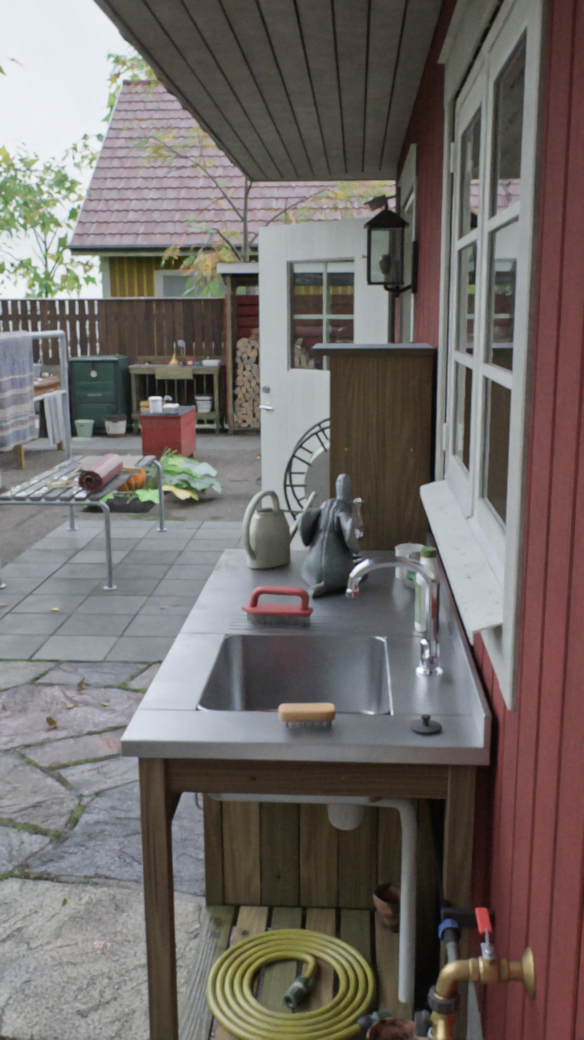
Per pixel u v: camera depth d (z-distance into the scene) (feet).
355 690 7.000
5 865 9.400
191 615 7.403
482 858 5.753
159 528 23.695
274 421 19.131
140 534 23.202
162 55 10.656
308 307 42.373
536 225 4.149
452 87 7.622
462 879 5.361
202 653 6.584
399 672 6.225
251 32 9.785
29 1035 7.194
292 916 7.662
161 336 43.251
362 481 9.425
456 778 5.237
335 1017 6.522
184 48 10.374
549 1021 3.766
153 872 5.465
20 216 52.385
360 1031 6.368
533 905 4.123
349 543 7.860
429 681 6.072
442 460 8.645
